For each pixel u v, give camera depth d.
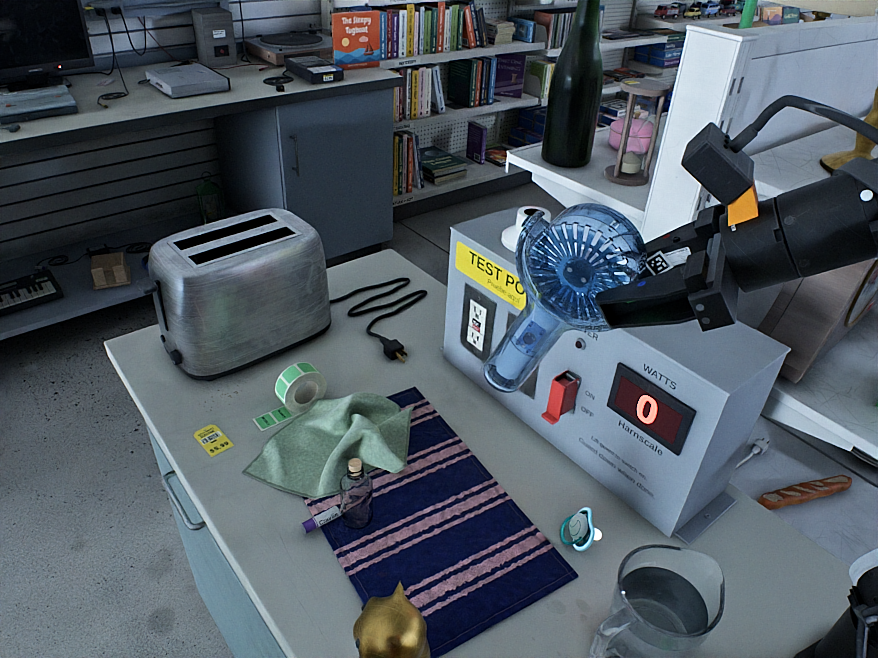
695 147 0.398
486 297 0.936
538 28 3.589
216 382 1.007
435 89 3.246
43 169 2.584
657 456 0.775
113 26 2.497
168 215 3.028
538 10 3.569
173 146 2.886
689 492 0.756
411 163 3.311
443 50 3.162
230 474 0.855
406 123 3.193
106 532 1.759
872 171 0.371
